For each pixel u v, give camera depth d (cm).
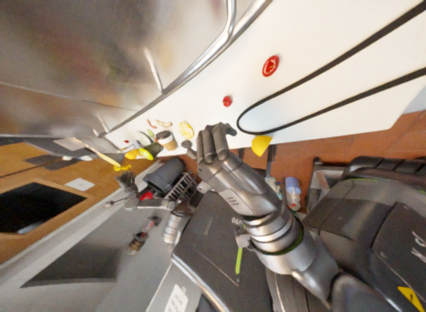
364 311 9.2
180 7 15.6
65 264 227.1
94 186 228.2
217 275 27.0
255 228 10.8
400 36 16.2
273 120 25.6
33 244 196.6
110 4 15.3
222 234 32.4
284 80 20.6
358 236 12.6
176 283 110.9
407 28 15.9
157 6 15.3
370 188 17.9
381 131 91.6
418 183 18.0
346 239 12.6
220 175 10.8
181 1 15.2
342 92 19.5
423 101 20.0
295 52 18.5
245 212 11.7
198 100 30.5
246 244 19.0
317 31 17.1
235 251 29.0
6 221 457.0
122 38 18.3
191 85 28.6
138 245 244.5
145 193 252.3
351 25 16.3
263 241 10.8
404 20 15.1
